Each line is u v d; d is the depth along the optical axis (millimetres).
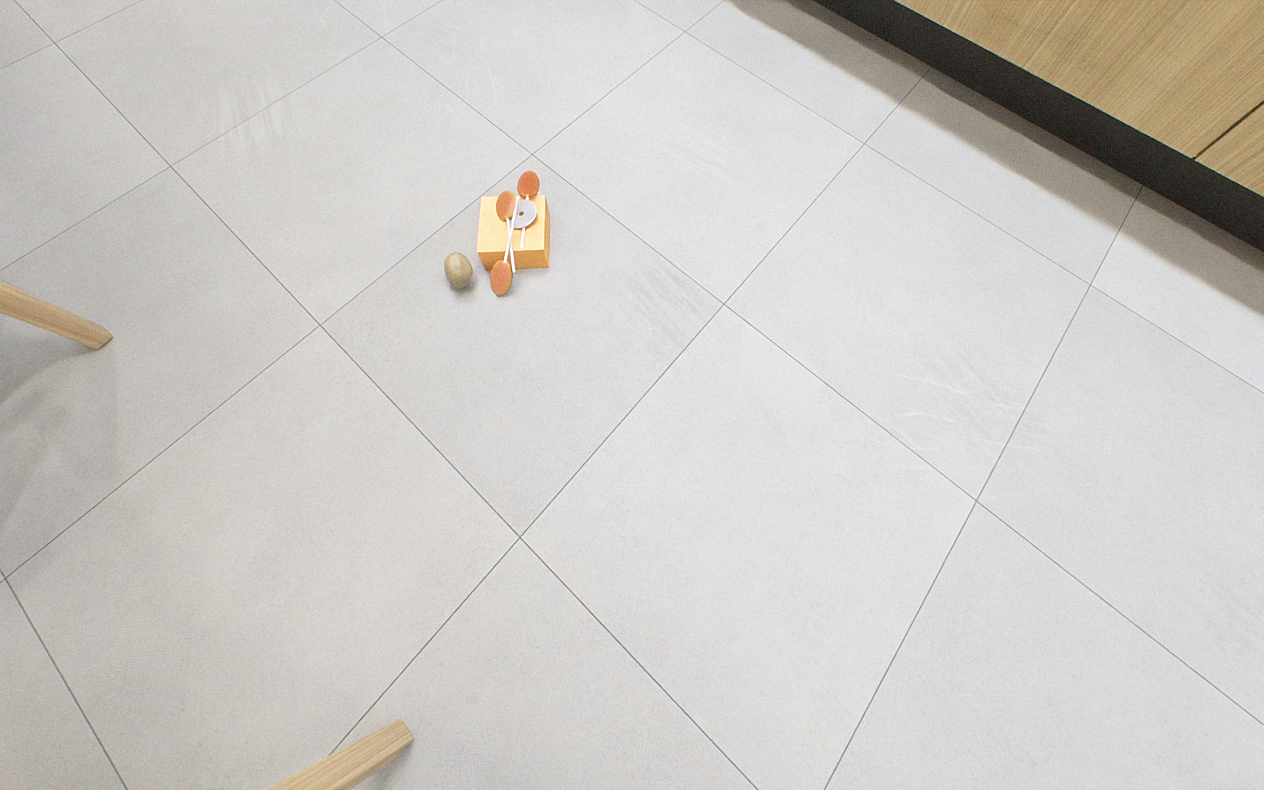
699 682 556
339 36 950
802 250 792
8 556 582
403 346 703
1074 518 641
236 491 619
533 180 757
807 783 524
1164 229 834
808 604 591
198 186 800
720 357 713
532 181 756
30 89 869
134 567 582
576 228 793
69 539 591
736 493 639
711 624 579
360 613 571
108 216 772
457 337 712
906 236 810
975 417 691
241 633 560
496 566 596
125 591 572
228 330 704
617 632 573
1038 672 572
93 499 610
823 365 714
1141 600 606
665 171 846
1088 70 763
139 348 688
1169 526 642
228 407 660
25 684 534
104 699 531
